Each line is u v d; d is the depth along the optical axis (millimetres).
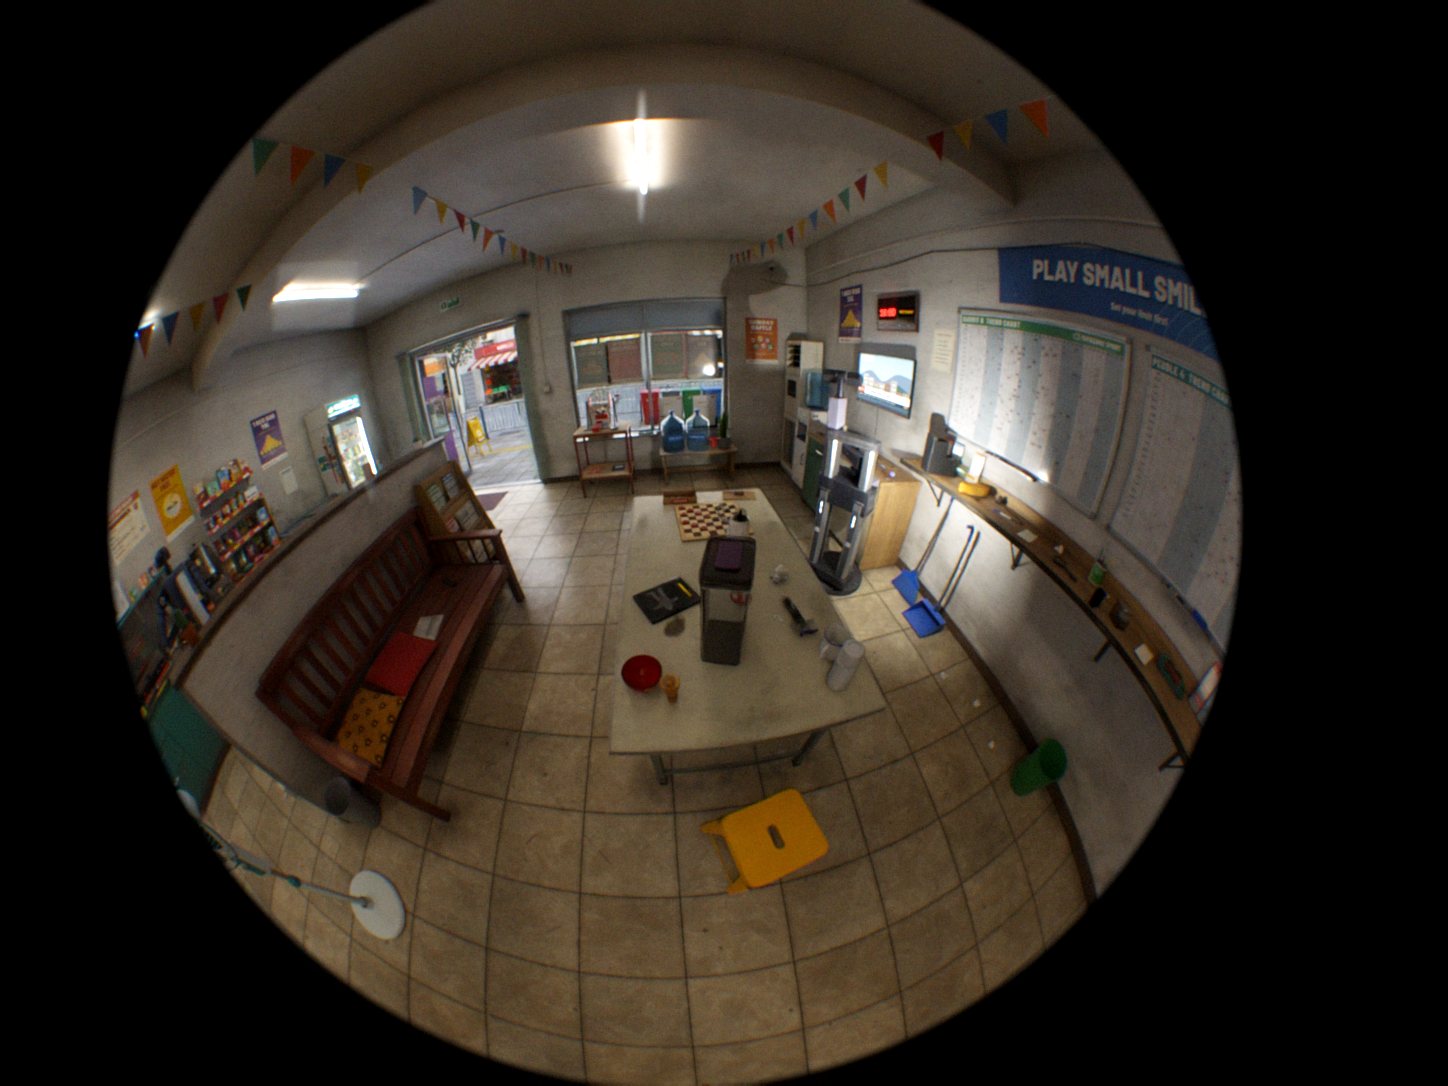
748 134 898
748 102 485
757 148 1033
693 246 2896
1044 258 453
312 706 692
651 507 1850
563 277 2980
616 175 1361
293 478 1926
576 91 385
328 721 727
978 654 1319
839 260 2315
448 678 1211
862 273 2055
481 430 6002
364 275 1438
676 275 3076
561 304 3147
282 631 647
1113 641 310
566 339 3461
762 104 486
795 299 3232
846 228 1996
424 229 1285
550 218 1867
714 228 2496
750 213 2064
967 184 510
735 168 1304
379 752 734
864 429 2650
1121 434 368
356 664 1058
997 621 1208
